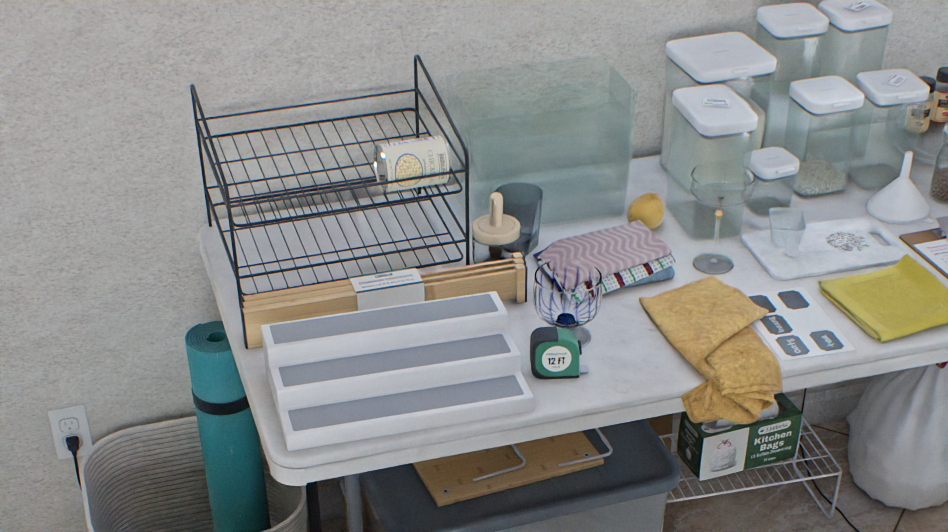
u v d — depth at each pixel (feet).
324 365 6.908
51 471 9.272
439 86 8.436
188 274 8.702
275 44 7.996
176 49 7.852
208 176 8.356
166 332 8.900
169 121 8.087
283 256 8.110
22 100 7.776
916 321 7.419
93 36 7.680
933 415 9.589
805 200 8.576
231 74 8.027
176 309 8.823
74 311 8.630
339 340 6.924
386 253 7.754
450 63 8.368
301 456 6.650
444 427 6.817
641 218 8.145
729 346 7.215
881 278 7.773
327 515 10.119
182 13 7.744
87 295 8.591
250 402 7.124
